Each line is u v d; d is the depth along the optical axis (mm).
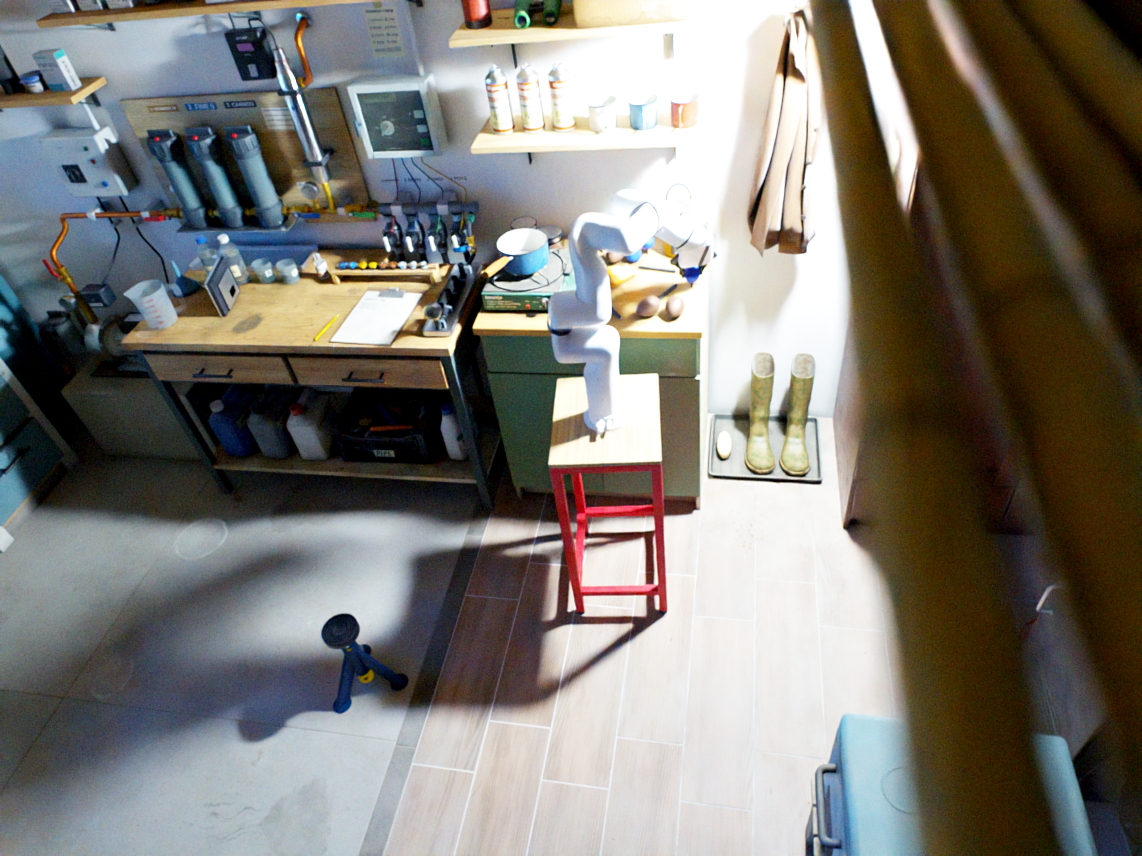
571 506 3026
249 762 2430
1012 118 231
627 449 2168
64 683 2719
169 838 2291
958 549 120
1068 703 1940
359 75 2552
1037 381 142
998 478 2476
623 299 2489
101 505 3342
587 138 2327
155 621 2865
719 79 2361
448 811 2252
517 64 2437
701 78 2368
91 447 3632
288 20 2468
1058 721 1993
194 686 2649
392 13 2395
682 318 2380
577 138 2336
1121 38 259
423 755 2381
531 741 2372
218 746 2481
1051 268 162
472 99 2541
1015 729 99
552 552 2877
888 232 185
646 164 2589
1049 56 261
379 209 2773
